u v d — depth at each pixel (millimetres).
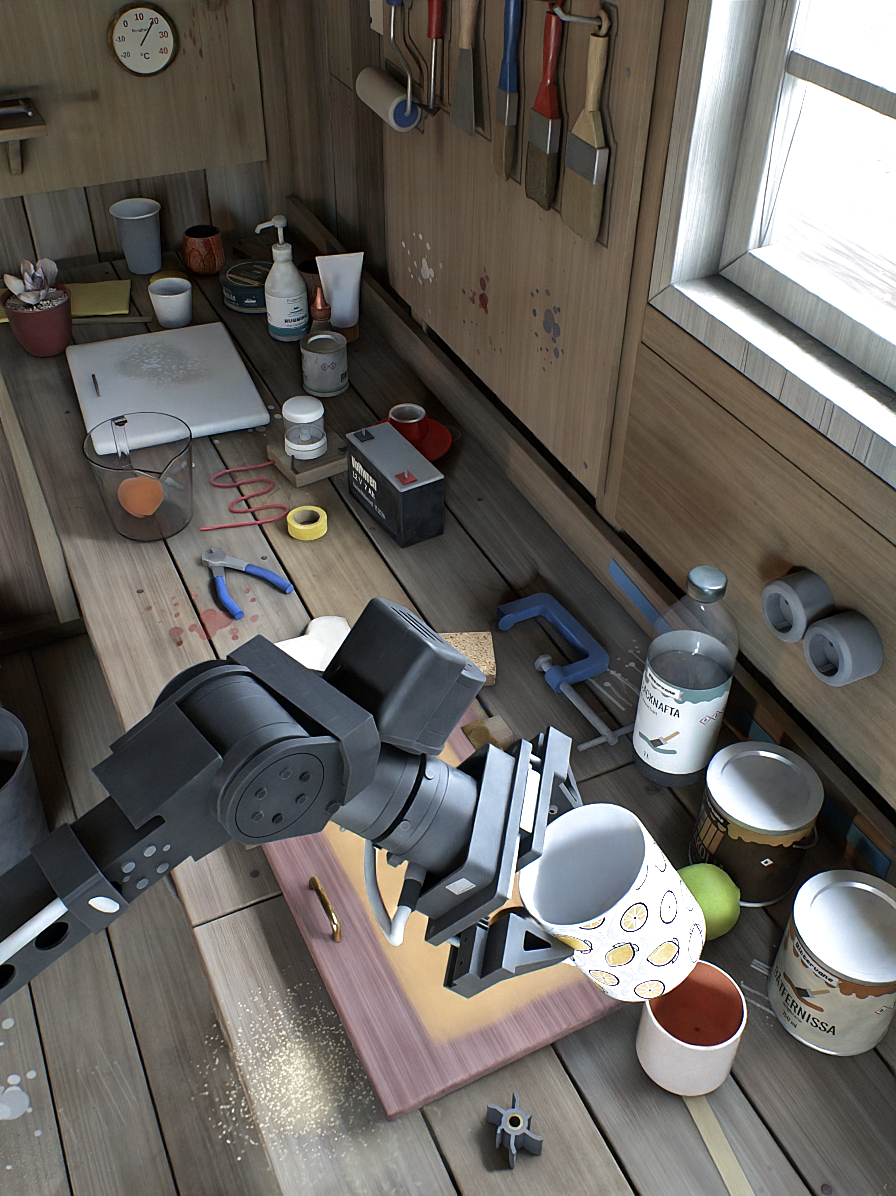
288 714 539
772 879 1035
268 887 1072
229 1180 1713
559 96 1216
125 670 1293
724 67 1025
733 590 1193
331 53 1961
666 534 1286
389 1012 937
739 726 1214
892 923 922
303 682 552
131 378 1746
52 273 1819
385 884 1032
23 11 1829
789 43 989
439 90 1476
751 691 1180
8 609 2564
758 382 1063
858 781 1163
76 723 2418
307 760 521
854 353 1014
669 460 1238
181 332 1861
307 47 2022
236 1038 958
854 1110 918
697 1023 971
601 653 1299
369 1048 914
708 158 1077
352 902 1018
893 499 942
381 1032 924
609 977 632
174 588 1404
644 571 1329
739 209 1104
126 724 1229
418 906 614
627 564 1343
